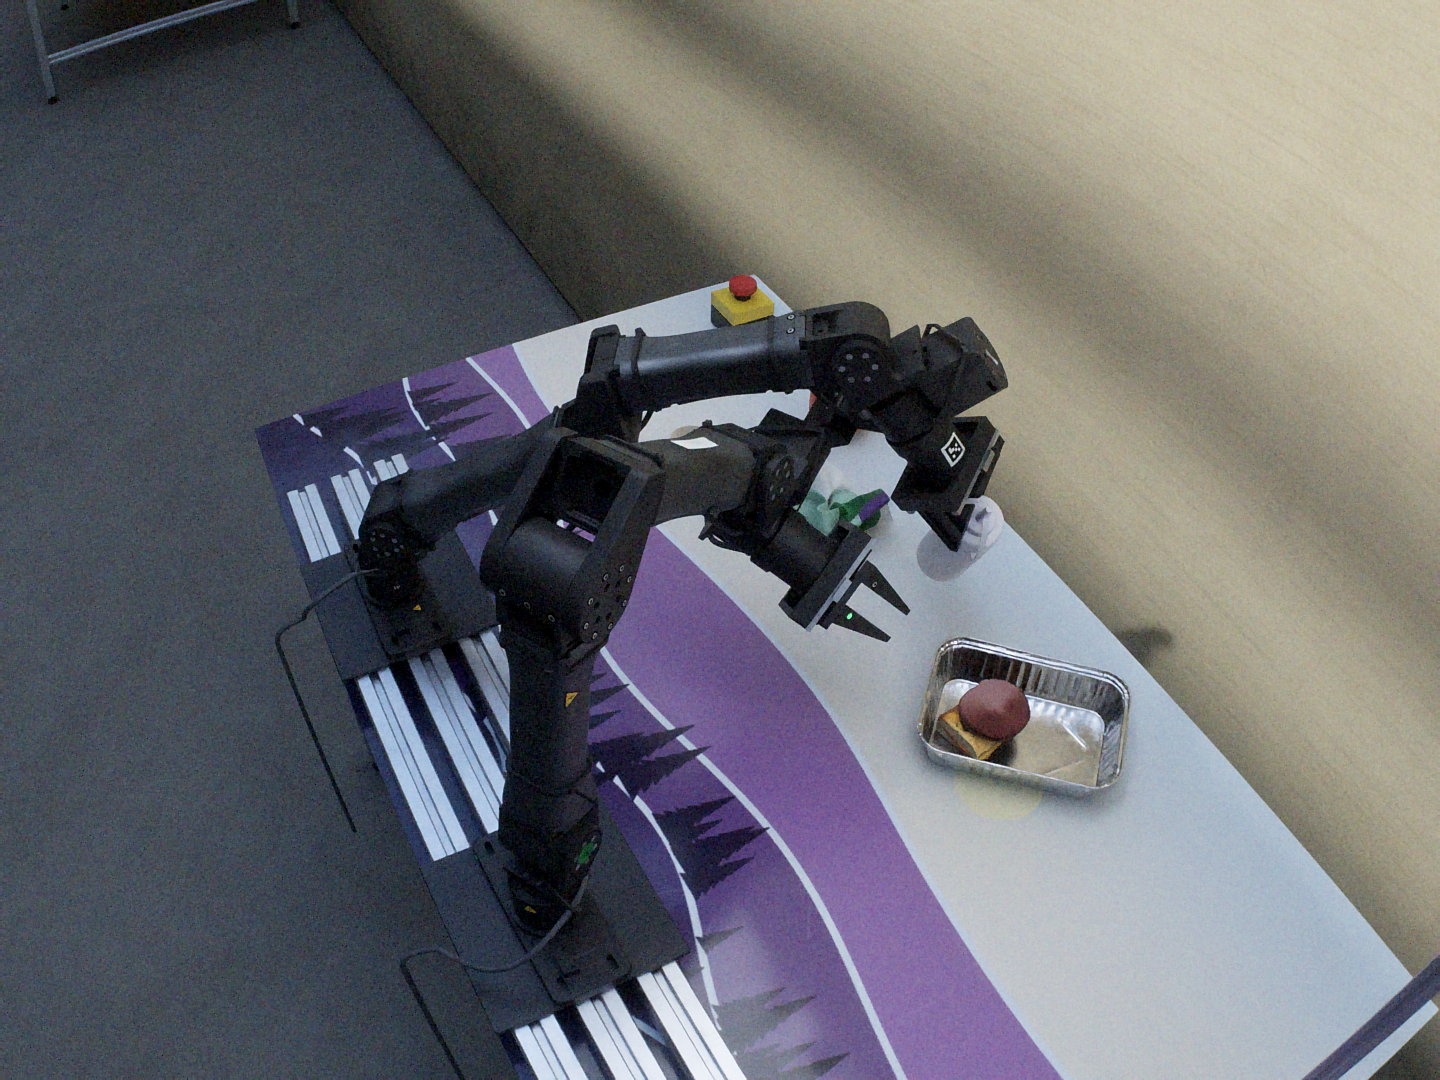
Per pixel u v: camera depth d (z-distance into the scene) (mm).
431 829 1089
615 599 797
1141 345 1262
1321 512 1087
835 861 1119
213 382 2928
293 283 3262
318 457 1527
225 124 4129
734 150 1991
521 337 3050
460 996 1789
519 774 894
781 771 1193
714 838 1136
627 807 1160
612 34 2284
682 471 852
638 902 1034
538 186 3060
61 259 3443
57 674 2223
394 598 1259
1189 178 1100
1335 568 1090
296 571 2449
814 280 1900
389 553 1197
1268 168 998
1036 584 1380
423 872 1048
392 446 1543
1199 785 1174
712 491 907
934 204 1528
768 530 1012
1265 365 1097
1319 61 889
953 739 1210
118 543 2501
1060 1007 1001
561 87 2656
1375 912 1146
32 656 2254
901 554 1412
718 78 1947
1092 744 1215
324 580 1306
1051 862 1114
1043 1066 960
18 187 3884
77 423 2816
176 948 1809
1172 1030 977
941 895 1091
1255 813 1146
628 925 1018
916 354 1015
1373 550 1034
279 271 3313
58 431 2794
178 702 2189
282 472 1506
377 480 1472
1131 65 1109
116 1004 1718
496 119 3218
